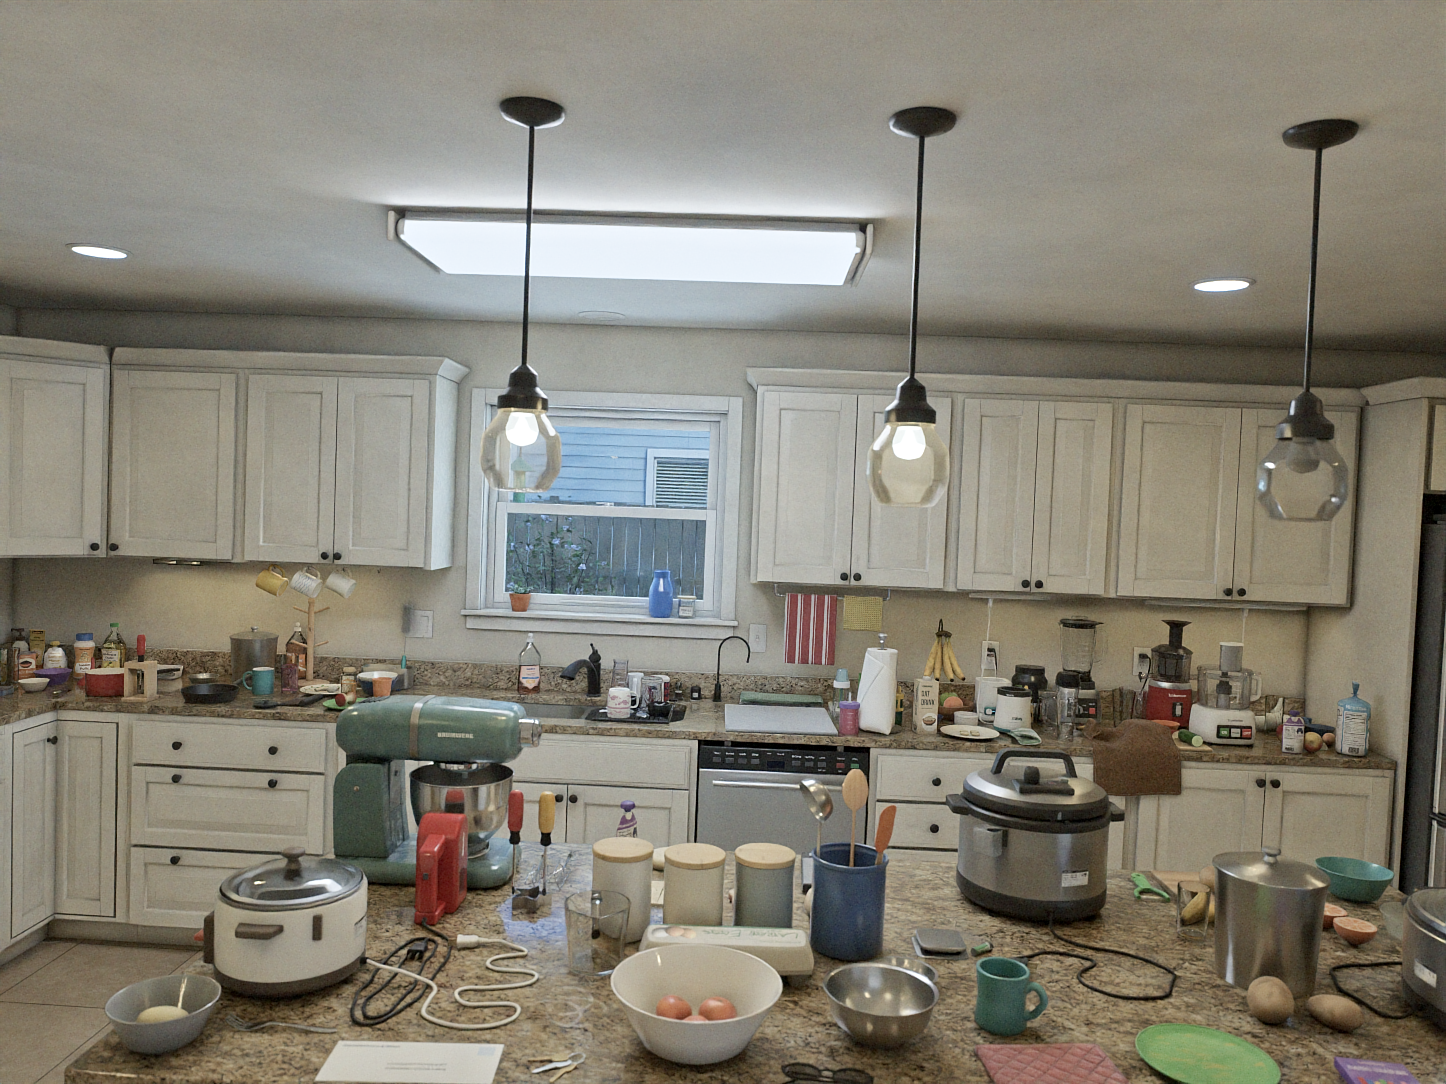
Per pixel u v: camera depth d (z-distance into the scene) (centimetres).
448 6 153.4
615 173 229.7
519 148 215.4
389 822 219.2
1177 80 169.3
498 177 235.7
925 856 367.0
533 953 184.3
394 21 158.9
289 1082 141.0
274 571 439.2
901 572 397.2
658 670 434.4
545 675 434.5
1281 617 425.3
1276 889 175.8
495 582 444.1
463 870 204.6
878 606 402.6
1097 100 178.9
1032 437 393.9
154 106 198.2
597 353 431.6
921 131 189.1
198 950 383.9
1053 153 206.1
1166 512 393.2
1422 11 143.0
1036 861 204.2
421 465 402.3
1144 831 364.2
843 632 431.7
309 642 424.6
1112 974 184.3
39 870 372.7
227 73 181.1
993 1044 158.5
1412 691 362.8
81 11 158.7
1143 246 273.8
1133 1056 156.3
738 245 260.2
